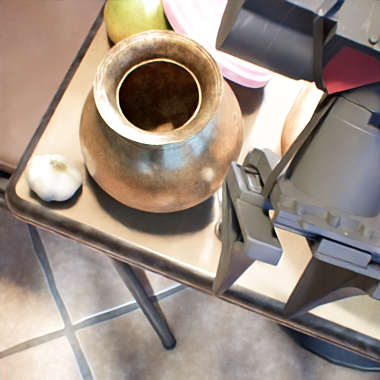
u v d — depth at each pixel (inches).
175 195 30.29
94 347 60.26
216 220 33.37
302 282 23.67
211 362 59.99
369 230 19.59
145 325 60.84
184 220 33.36
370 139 19.41
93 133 30.11
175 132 28.44
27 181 32.53
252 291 32.43
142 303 52.13
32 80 46.57
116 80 29.40
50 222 33.52
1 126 45.61
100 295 61.55
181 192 30.24
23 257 62.44
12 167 45.03
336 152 19.65
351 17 17.96
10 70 46.77
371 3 18.20
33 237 63.04
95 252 62.63
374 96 19.15
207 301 61.48
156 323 55.48
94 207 33.50
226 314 61.17
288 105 35.08
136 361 59.96
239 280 32.56
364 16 18.06
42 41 47.41
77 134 34.55
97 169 30.56
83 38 47.44
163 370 59.76
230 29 18.57
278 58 18.93
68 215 33.38
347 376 59.72
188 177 29.88
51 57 47.05
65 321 60.94
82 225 33.26
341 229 19.55
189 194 30.46
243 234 19.44
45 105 46.00
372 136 19.38
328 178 19.81
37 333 60.54
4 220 63.39
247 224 19.79
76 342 60.44
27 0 48.35
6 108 45.97
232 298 32.72
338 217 19.47
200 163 29.77
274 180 19.98
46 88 46.37
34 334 60.51
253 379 59.61
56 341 60.37
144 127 34.29
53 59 46.99
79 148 34.34
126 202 31.09
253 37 18.61
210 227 33.27
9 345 60.22
